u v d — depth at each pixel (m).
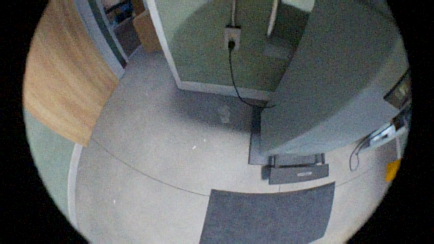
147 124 0.790
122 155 0.633
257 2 0.356
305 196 0.439
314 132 0.232
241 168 0.620
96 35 0.619
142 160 0.632
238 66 0.680
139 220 0.359
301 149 0.396
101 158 0.583
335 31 0.140
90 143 0.637
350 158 0.480
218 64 0.696
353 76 0.110
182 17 0.466
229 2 0.381
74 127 0.483
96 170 0.508
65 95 0.393
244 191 0.535
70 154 0.412
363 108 0.110
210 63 0.700
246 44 0.545
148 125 0.785
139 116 0.827
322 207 0.338
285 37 0.455
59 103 0.328
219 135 0.747
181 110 0.857
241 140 0.723
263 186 0.542
